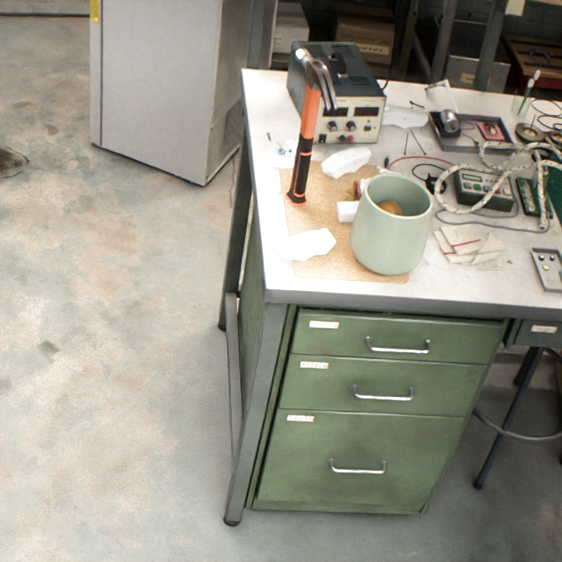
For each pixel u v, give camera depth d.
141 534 2.562
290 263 1.946
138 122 3.390
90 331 3.015
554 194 2.077
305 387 2.141
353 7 3.778
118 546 2.542
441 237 1.981
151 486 2.655
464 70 3.512
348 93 2.092
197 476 2.669
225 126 3.346
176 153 3.383
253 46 2.353
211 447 2.728
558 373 2.819
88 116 3.716
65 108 3.754
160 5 3.008
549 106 2.311
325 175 2.118
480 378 2.065
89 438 2.763
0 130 3.676
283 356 2.101
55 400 2.851
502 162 2.138
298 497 2.442
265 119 2.257
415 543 2.502
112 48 3.236
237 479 2.413
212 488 2.643
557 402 2.777
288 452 2.313
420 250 1.851
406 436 2.232
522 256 1.950
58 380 2.898
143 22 3.091
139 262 3.198
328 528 2.547
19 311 3.077
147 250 3.233
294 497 2.444
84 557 2.525
